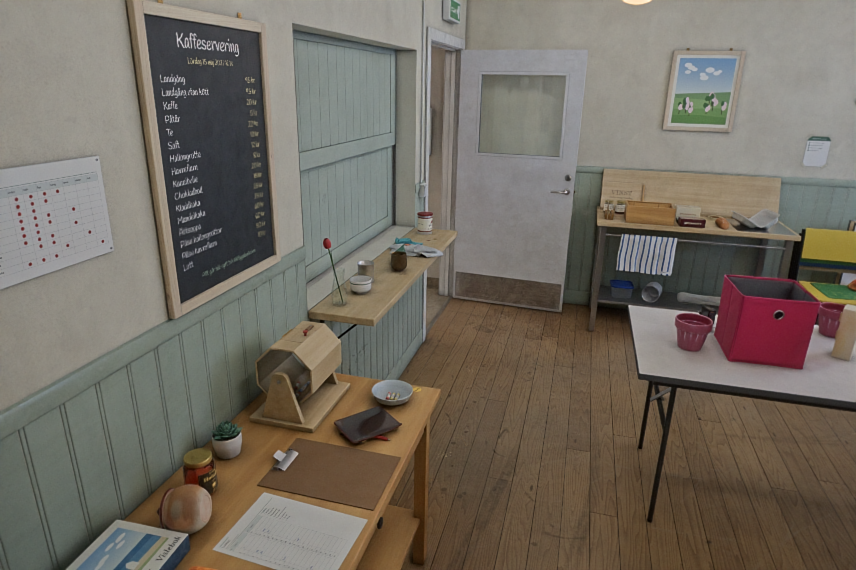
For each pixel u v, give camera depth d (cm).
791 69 397.8
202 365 164.7
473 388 351.7
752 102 410.5
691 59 411.5
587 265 479.2
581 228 471.1
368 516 142.3
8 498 109.2
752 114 412.8
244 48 166.7
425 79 354.1
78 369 122.4
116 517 137.6
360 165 306.2
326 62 249.9
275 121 189.8
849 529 242.0
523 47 440.4
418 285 388.1
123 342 134.5
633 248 408.3
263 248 188.6
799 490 265.7
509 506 253.2
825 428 315.2
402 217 364.4
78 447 124.4
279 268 200.8
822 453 293.2
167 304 148.0
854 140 400.6
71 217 116.3
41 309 112.5
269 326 199.6
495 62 428.5
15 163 104.1
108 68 122.0
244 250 177.9
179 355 154.3
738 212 424.6
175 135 142.6
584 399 341.3
